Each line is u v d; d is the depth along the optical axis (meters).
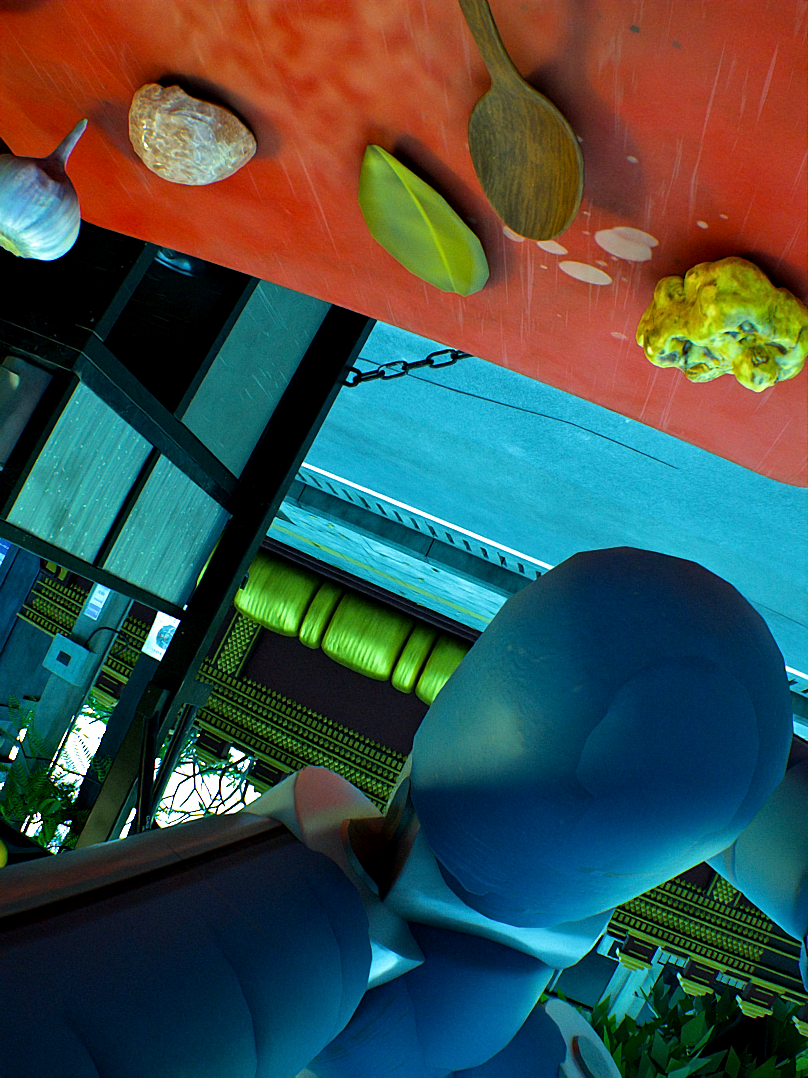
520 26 0.218
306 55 0.272
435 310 0.427
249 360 1.133
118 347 1.388
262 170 0.365
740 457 0.417
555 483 3.789
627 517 3.758
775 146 0.215
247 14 0.260
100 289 0.808
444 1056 0.062
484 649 0.053
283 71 0.286
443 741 0.056
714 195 0.250
